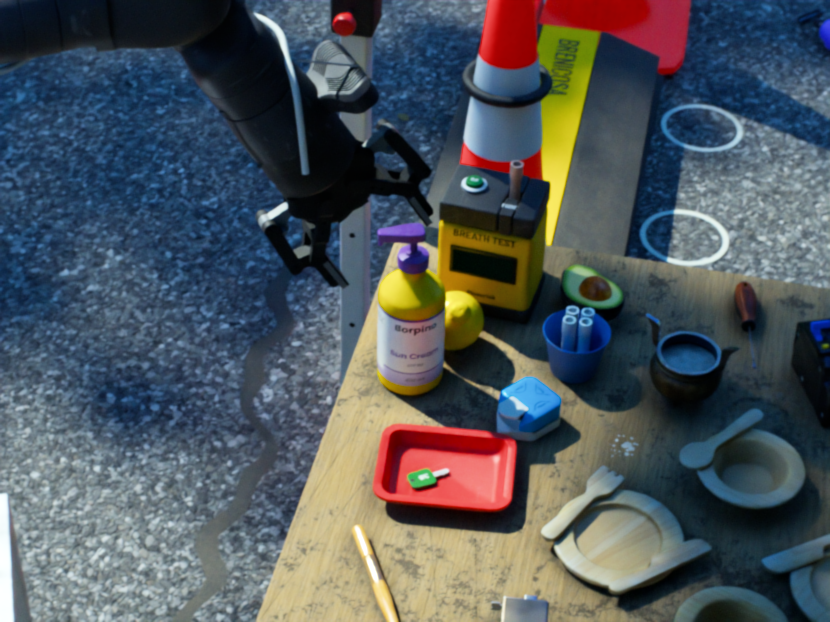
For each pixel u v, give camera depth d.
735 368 2.037
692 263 3.395
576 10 3.900
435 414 1.969
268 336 3.208
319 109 1.416
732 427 1.909
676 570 1.804
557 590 1.781
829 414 1.954
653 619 1.754
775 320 2.102
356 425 1.953
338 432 1.944
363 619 1.747
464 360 2.037
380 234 1.876
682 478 1.902
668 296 2.131
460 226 2.028
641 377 2.022
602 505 1.856
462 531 1.839
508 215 1.996
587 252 2.191
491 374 2.020
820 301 2.130
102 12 1.282
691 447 1.887
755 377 2.026
